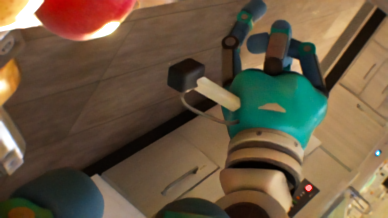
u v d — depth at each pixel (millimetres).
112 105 3940
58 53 3099
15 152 2184
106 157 4369
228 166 686
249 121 690
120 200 4093
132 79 3923
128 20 3419
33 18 590
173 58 4198
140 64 3875
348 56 8257
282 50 710
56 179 202
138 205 4099
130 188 4160
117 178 4170
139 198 4135
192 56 4427
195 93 4951
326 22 6629
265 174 661
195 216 159
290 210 4657
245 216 640
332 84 8367
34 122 3343
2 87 1798
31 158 3571
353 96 8193
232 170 670
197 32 4229
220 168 4628
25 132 3338
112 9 500
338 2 6489
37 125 3387
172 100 4669
